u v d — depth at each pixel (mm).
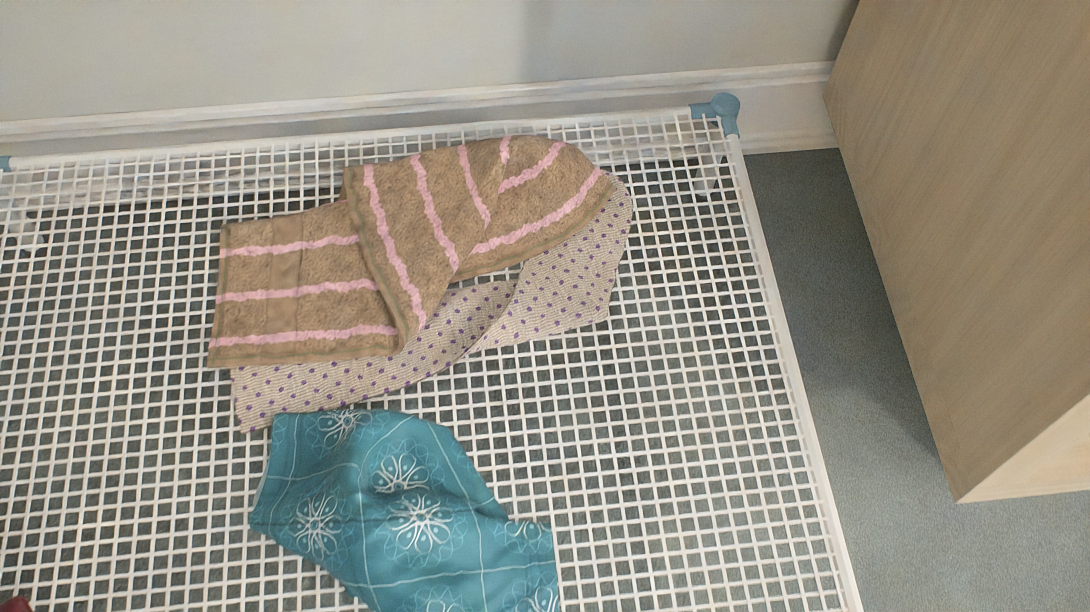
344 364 711
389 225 746
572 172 758
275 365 708
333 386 702
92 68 814
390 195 757
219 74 837
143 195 926
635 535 788
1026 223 581
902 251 750
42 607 752
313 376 706
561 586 640
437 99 881
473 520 641
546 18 823
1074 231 536
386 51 835
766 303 747
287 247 750
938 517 800
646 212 941
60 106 848
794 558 652
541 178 749
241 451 816
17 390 839
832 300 898
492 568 637
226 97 862
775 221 939
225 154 811
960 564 782
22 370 708
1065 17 527
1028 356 591
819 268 914
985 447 652
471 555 634
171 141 881
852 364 866
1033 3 555
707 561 779
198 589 761
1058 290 555
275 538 644
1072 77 526
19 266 899
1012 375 611
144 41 795
